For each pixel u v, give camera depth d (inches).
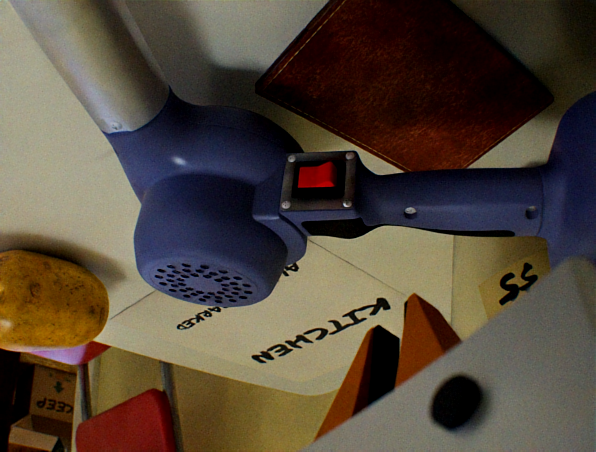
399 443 2.20
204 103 10.56
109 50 6.80
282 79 9.93
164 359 20.79
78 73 6.89
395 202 8.53
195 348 20.03
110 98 7.38
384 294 17.80
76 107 10.23
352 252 15.52
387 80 10.15
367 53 9.59
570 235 7.67
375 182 8.66
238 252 8.39
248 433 30.56
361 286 17.18
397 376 4.21
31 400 92.93
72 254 14.37
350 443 2.54
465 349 2.23
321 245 15.08
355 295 17.64
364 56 9.64
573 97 11.15
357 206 8.40
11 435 100.04
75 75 6.93
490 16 9.33
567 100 11.22
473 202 8.22
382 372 4.93
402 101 10.62
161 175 8.96
